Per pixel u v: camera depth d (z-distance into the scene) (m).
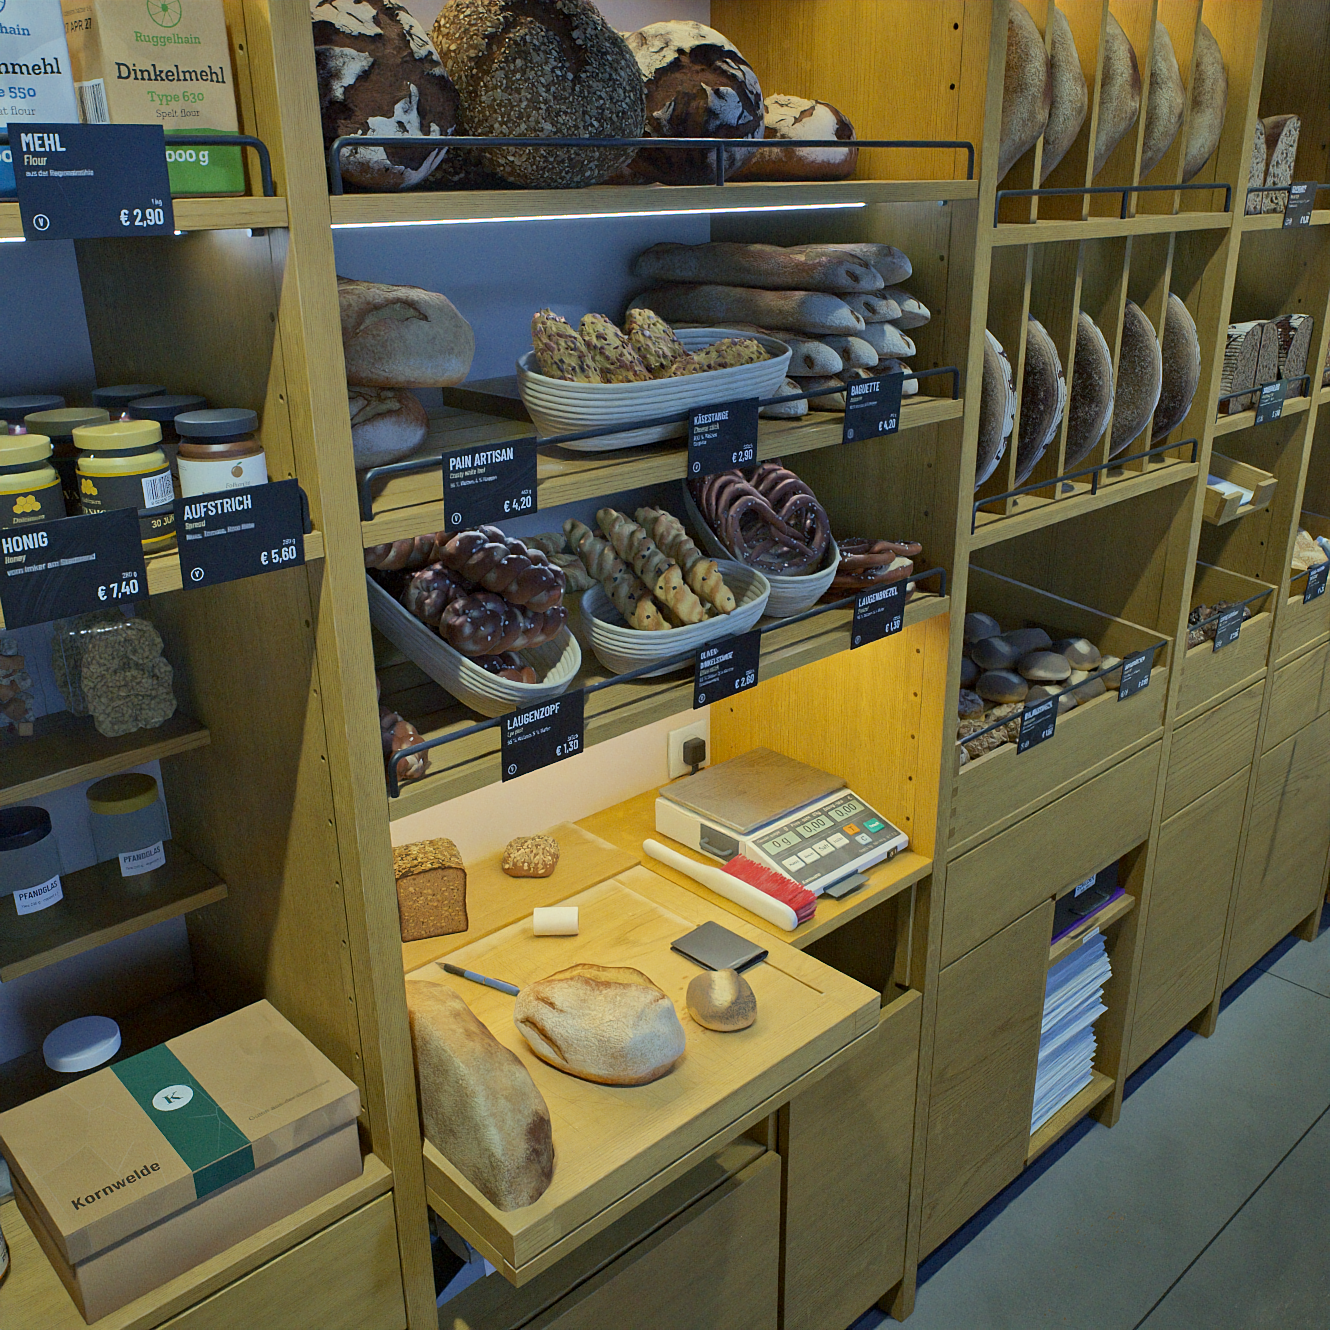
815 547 1.704
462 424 1.549
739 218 1.875
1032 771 2.059
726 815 1.882
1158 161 1.906
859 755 1.967
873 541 1.801
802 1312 1.983
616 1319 1.658
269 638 1.223
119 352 1.315
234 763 1.365
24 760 1.319
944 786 1.878
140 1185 1.165
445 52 1.175
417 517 1.151
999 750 1.984
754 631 1.495
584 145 1.177
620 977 1.490
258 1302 1.250
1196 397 2.160
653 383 1.300
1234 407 2.280
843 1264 2.034
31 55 0.876
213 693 1.359
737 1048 1.506
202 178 0.981
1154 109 1.854
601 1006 1.448
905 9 1.596
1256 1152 2.604
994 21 1.521
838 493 1.868
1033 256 1.875
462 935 1.721
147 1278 1.181
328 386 1.058
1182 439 2.196
